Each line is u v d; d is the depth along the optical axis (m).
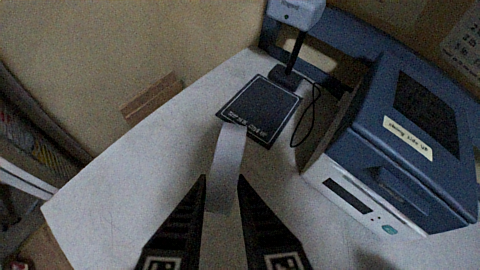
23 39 0.411
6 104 0.452
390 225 0.227
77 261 0.210
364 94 0.222
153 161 0.317
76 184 0.274
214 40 0.737
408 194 0.172
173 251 0.068
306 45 0.514
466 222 0.141
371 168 0.203
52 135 0.659
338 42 0.395
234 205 0.291
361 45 0.365
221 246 0.255
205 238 0.259
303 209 0.297
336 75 0.511
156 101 0.943
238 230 0.270
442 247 0.260
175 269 0.060
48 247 0.805
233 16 0.604
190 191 0.121
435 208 0.163
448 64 0.300
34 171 0.449
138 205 0.273
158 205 0.277
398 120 0.197
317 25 0.401
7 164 0.347
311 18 0.222
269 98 0.424
